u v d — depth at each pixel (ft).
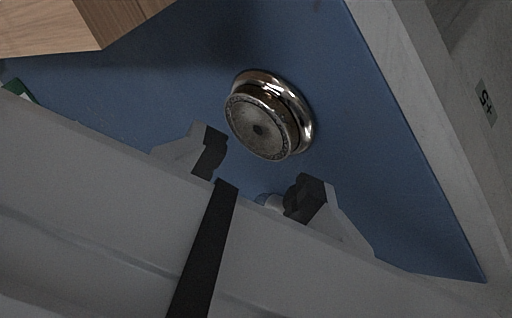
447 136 0.556
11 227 0.297
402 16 0.505
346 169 0.713
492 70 1.586
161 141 1.099
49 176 0.336
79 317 0.254
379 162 0.655
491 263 0.649
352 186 0.732
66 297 0.280
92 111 1.265
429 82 0.530
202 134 0.546
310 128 0.672
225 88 0.781
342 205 0.785
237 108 0.701
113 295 0.298
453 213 0.630
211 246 0.337
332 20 0.546
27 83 1.486
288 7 0.576
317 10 0.550
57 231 0.309
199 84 0.826
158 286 0.322
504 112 1.620
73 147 0.371
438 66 0.542
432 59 0.535
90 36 0.450
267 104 0.648
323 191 0.592
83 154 0.371
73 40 0.481
